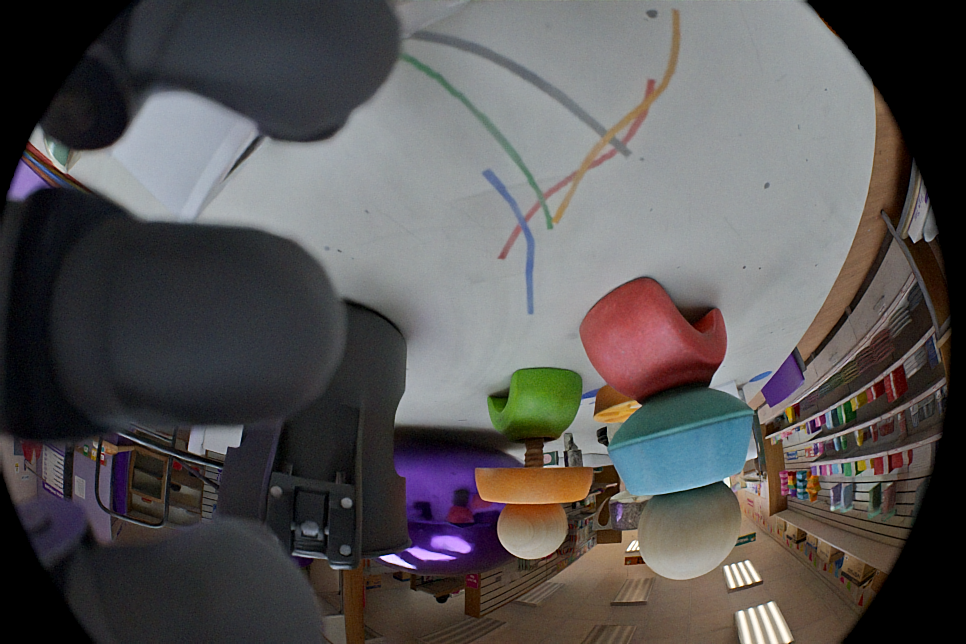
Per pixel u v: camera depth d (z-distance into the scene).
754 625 0.876
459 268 0.104
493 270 0.104
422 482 0.286
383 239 0.091
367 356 0.113
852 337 0.821
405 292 0.116
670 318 0.094
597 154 0.061
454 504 0.272
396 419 0.324
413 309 0.127
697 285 0.103
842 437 0.991
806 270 0.079
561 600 3.590
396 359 0.129
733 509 0.066
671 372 0.098
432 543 0.252
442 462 0.316
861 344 0.705
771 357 0.173
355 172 0.067
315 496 0.069
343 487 0.074
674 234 0.081
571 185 0.071
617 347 0.110
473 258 0.099
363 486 0.090
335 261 0.099
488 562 0.270
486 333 0.145
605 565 5.141
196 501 2.449
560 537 0.152
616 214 0.078
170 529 1.942
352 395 0.101
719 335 0.104
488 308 0.126
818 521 1.277
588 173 0.067
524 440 0.209
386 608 3.284
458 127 0.058
